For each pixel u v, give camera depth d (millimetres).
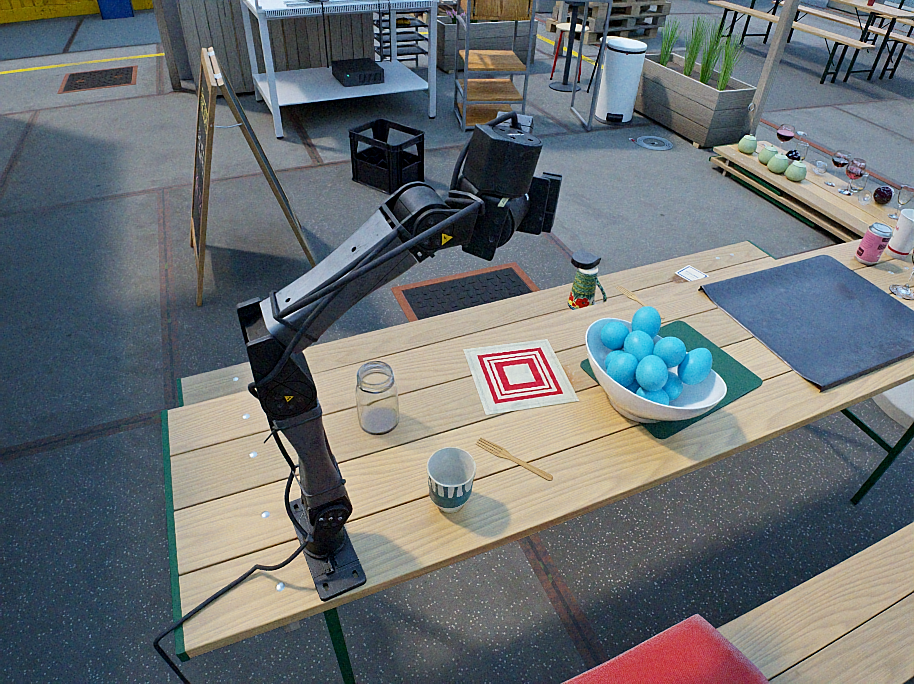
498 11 3848
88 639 1493
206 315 2577
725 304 1467
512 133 609
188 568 880
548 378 1235
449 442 1095
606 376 1109
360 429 1111
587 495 1013
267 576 877
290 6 3655
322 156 3946
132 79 5218
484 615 1601
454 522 964
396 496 999
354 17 4834
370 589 878
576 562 1734
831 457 2071
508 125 655
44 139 4100
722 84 4183
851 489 1962
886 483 1984
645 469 1060
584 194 3635
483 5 3811
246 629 814
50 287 2701
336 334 2508
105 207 3319
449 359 1272
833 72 5959
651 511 1879
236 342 2445
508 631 1569
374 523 957
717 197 3691
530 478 1038
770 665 1073
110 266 2851
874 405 2285
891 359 1300
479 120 4404
